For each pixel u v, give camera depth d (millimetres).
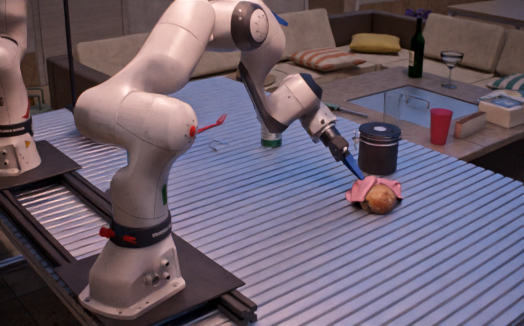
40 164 1856
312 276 1404
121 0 6000
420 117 2669
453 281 1387
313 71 4570
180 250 1411
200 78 4378
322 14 5034
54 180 1870
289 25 4819
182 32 1212
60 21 5673
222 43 1334
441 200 1758
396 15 5380
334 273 1415
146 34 4106
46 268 1418
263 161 2013
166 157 1137
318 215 1673
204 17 1250
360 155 1930
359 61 4613
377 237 1568
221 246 1526
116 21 6039
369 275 1410
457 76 4516
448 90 3031
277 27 1476
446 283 1374
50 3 5557
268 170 1944
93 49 3873
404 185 1849
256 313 1276
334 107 2707
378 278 1395
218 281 1298
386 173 1912
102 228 1217
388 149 1882
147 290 1222
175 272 1281
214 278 1309
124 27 6101
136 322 1167
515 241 1545
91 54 3863
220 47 1348
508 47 4463
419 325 1237
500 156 2656
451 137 2427
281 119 1670
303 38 4887
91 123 1160
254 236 1568
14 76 1693
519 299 1322
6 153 1767
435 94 2991
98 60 3887
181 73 1206
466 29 4730
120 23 6074
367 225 1623
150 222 1211
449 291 1345
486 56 4578
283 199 1768
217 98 2628
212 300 1292
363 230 1598
